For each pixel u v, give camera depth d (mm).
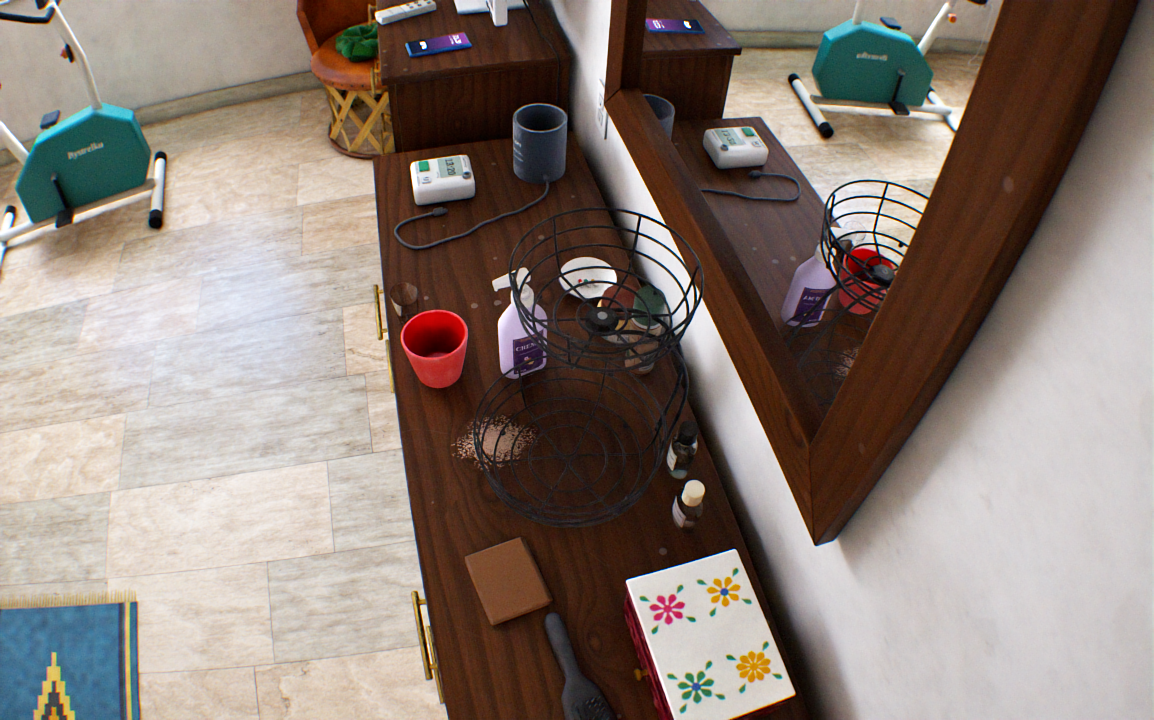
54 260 2594
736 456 1145
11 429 2051
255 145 3093
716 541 1076
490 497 1112
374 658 1715
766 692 820
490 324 1336
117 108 2519
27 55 2700
